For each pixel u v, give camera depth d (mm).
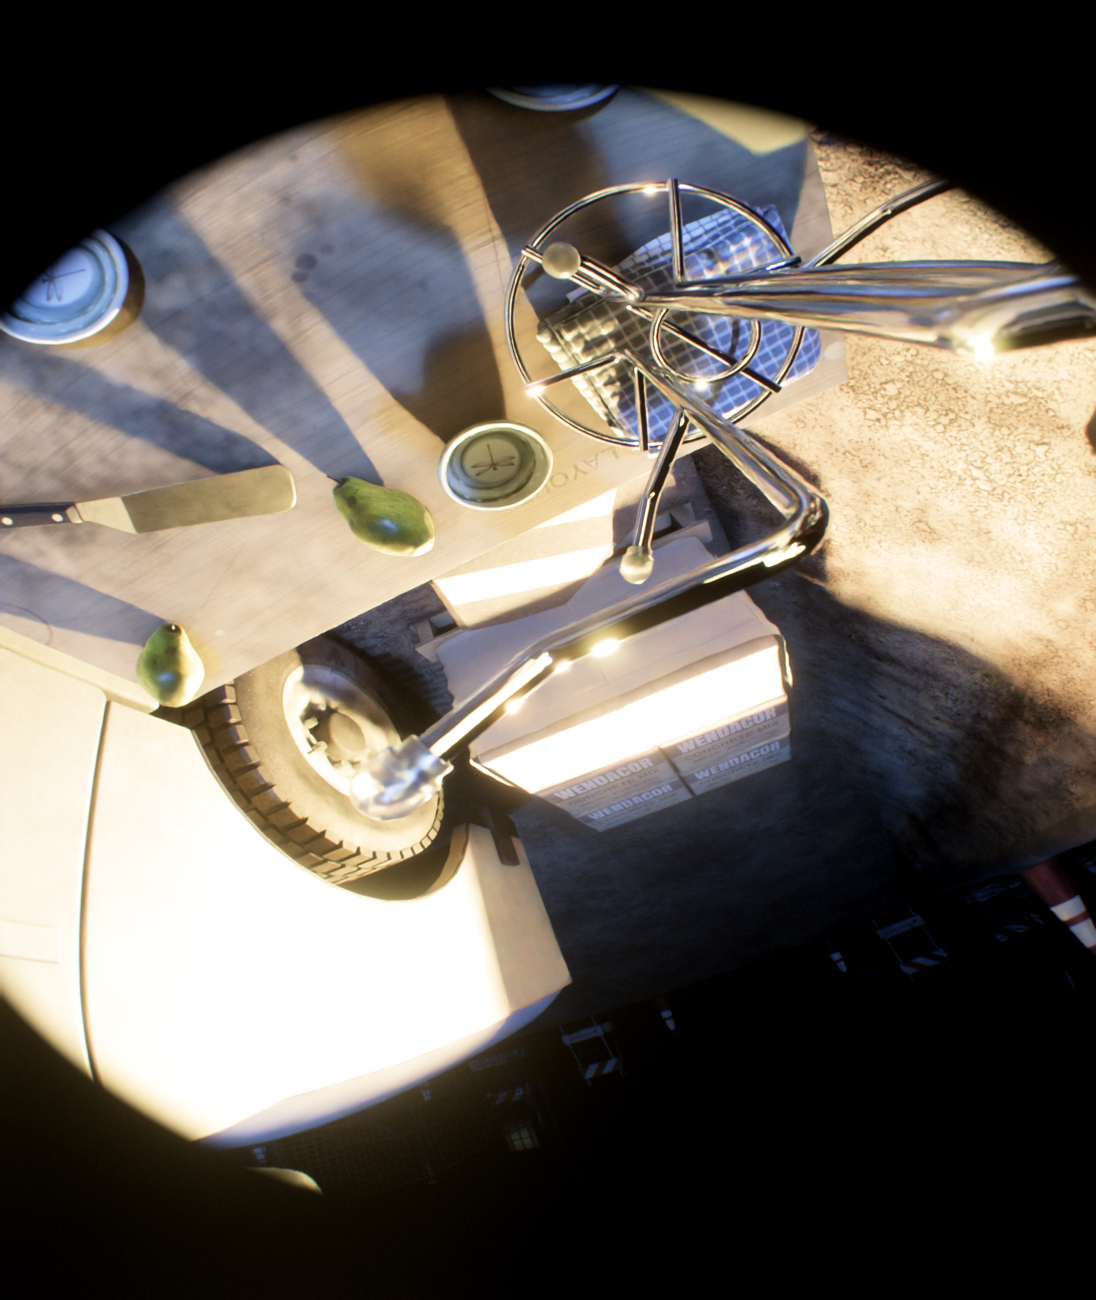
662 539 1618
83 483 404
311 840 1164
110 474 406
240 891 880
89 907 649
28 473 381
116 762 815
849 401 1095
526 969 1512
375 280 354
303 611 586
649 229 371
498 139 298
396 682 2009
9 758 660
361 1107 917
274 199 293
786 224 388
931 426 1029
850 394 1078
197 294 326
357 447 455
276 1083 706
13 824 618
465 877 1535
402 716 1767
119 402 365
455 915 1382
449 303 381
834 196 731
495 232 349
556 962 1688
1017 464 974
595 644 90
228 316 344
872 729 2749
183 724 1160
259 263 323
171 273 310
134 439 391
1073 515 955
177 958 712
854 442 1179
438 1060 1063
